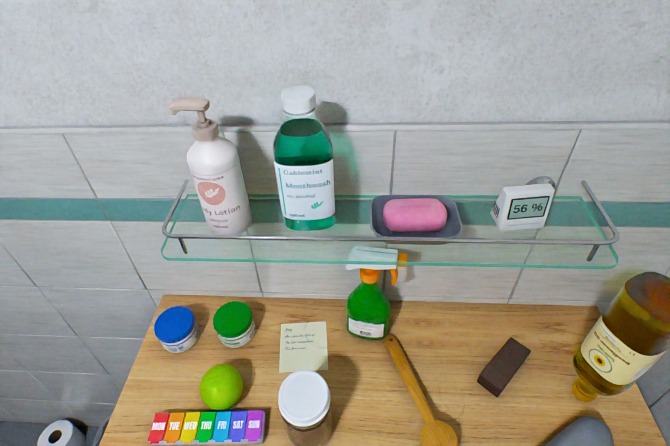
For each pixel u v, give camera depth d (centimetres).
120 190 69.8
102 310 95.5
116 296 91.2
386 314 73.1
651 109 54.7
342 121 59.2
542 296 80.9
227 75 55.7
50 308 96.5
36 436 145.8
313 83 55.6
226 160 51.8
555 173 61.4
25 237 79.8
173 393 73.0
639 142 57.0
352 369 74.5
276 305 85.6
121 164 66.1
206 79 56.3
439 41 50.8
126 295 90.7
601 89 53.4
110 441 67.7
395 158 61.6
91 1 50.5
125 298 91.5
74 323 100.3
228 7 49.8
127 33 52.8
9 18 52.6
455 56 51.9
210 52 53.7
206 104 48.4
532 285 78.9
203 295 88.5
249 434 64.9
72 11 51.4
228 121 60.5
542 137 57.5
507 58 51.6
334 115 58.6
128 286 88.4
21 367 118.9
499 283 79.3
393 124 58.2
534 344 76.2
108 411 136.8
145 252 80.4
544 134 57.2
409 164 62.2
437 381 72.1
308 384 60.1
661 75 51.6
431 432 62.0
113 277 86.6
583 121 56.2
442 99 55.8
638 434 64.3
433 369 73.7
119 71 56.4
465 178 63.2
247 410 70.2
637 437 64.0
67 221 76.1
